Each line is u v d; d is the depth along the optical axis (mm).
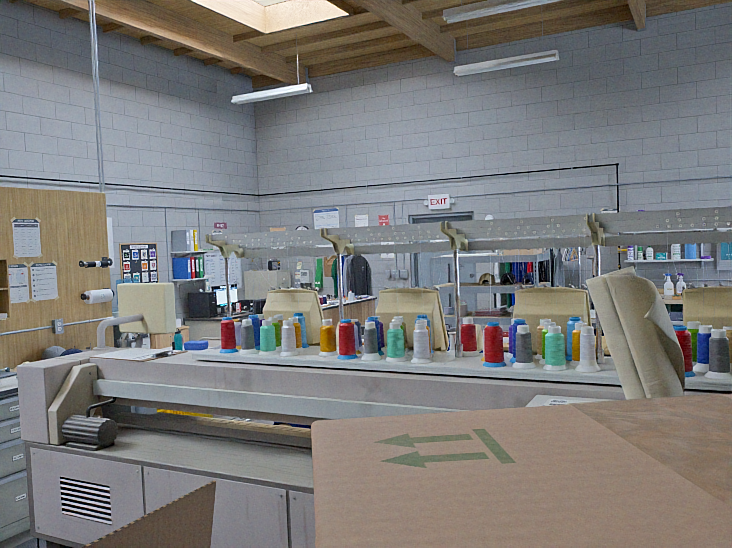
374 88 9811
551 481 209
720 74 7725
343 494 202
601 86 8340
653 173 8119
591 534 172
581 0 7796
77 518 2379
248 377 2235
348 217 10141
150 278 8754
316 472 224
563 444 245
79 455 2357
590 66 8386
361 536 173
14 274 4766
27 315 4852
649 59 8066
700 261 7935
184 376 2370
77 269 5241
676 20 7906
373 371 2087
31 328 4879
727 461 222
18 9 7151
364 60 9815
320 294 10456
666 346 1580
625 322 1520
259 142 10833
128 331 3064
